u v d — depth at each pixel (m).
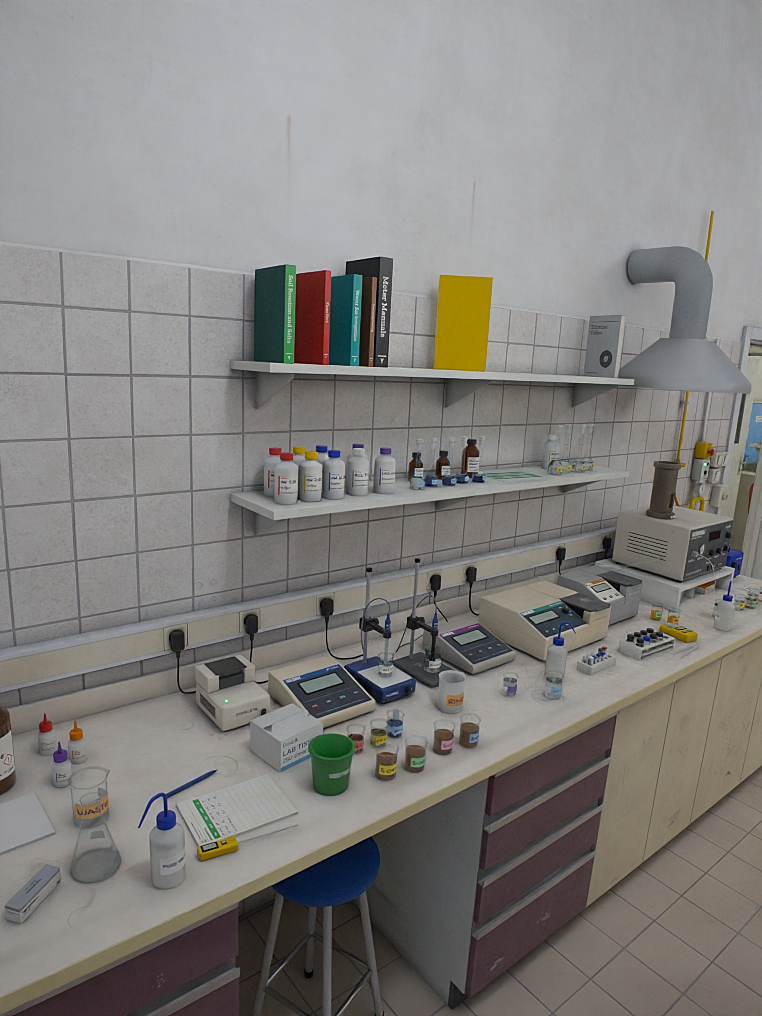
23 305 1.416
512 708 1.835
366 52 1.802
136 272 1.547
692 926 2.203
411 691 1.848
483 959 1.807
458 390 2.198
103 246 1.497
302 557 2.019
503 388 2.422
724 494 3.636
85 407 1.541
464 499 2.228
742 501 6.716
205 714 1.722
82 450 1.556
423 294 2.107
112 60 1.424
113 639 1.653
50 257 1.428
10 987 0.943
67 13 1.352
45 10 1.326
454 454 2.333
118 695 1.723
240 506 1.850
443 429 2.275
